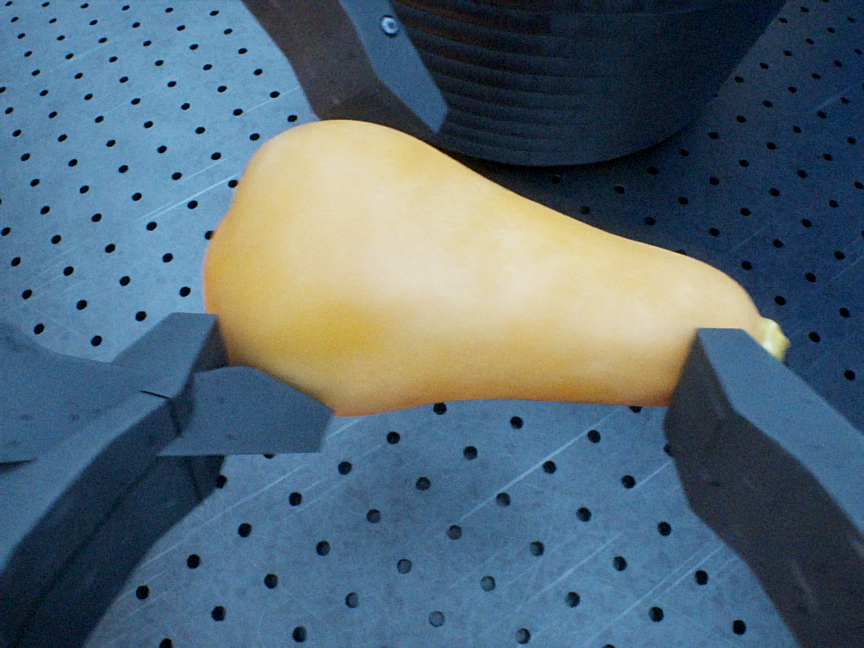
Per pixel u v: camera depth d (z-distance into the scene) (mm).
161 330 103
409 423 281
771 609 242
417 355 113
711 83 293
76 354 299
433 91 142
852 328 296
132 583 252
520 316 111
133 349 99
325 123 123
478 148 322
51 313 310
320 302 108
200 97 374
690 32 235
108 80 384
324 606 248
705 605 244
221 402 100
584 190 335
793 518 84
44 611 75
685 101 296
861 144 349
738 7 229
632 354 111
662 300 111
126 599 249
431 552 256
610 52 240
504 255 112
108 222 334
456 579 251
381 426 281
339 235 108
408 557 256
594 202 332
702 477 99
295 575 253
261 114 365
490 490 267
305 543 259
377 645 241
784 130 353
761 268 312
